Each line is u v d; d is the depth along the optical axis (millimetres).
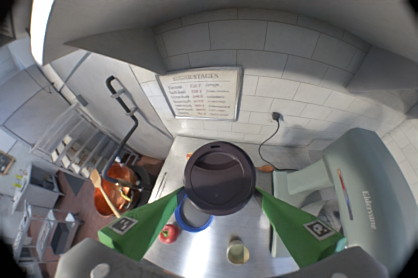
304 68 202
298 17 116
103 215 411
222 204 84
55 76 317
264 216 308
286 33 154
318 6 56
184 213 344
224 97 350
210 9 144
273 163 455
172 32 200
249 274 168
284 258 181
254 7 127
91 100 511
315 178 215
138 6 69
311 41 143
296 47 170
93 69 294
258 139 518
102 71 305
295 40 158
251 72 261
